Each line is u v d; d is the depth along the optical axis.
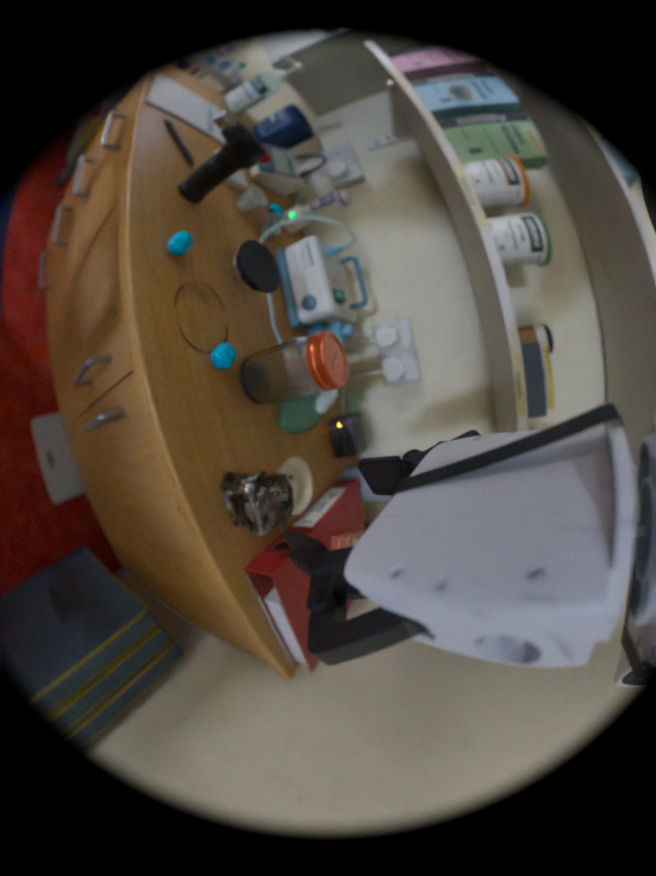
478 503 0.082
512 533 0.063
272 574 0.298
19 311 0.447
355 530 0.542
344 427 0.568
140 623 0.339
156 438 0.250
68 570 0.479
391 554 0.089
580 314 0.382
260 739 0.237
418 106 0.206
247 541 0.335
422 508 0.100
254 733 0.248
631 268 0.196
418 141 0.350
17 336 0.458
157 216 0.222
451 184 0.295
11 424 0.460
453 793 0.100
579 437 0.074
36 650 0.188
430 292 0.521
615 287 0.262
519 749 0.125
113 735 0.172
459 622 0.058
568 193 0.262
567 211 0.305
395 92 0.233
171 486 0.265
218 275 0.325
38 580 0.411
